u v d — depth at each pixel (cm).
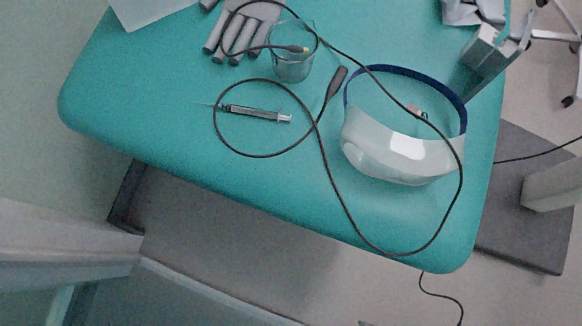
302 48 41.9
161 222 112.3
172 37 50.2
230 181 45.5
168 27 50.6
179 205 113.7
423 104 47.2
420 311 104.2
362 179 44.7
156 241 110.7
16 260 49.6
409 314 104.1
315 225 44.9
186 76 48.5
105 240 86.0
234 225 112.0
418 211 43.6
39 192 68.7
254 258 109.4
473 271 107.0
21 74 53.8
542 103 122.4
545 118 120.7
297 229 111.6
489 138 46.5
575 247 107.5
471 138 46.0
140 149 47.0
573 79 125.5
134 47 49.9
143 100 47.7
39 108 61.4
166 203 113.9
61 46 61.4
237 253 109.8
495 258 107.8
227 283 107.4
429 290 105.9
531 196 99.1
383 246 43.7
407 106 46.6
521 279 105.6
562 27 132.5
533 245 101.8
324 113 46.9
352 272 107.9
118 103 47.7
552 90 123.9
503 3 49.3
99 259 79.6
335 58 48.9
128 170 106.5
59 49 61.2
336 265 108.6
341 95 47.5
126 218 112.6
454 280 106.5
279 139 46.1
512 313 102.6
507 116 120.9
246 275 108.0
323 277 107.7
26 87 56.1
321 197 44.3
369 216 43.6
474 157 45.3
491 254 108.2
